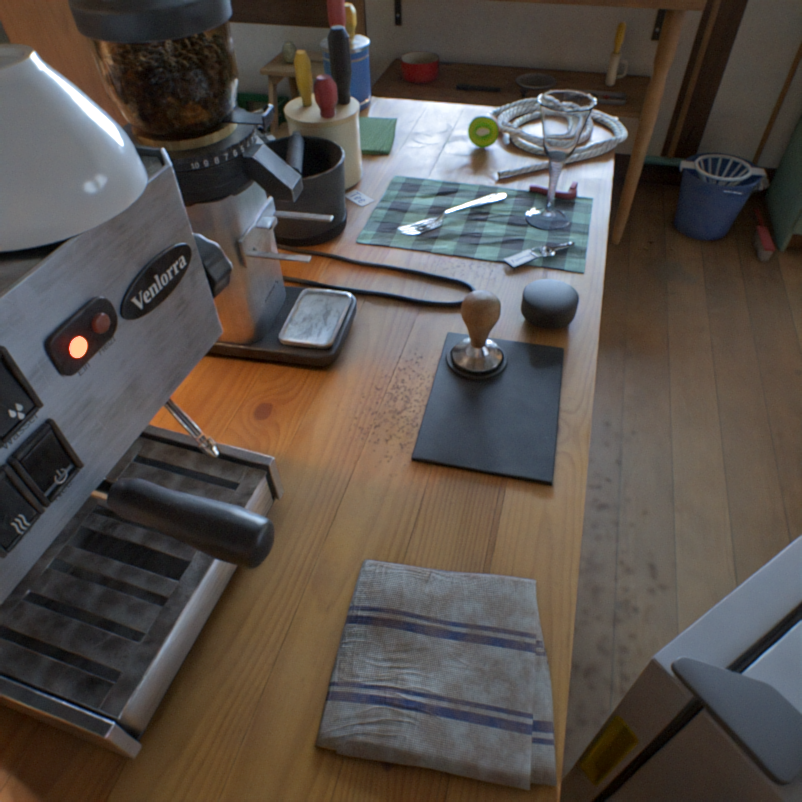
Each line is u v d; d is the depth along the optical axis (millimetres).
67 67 741
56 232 271
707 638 526
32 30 720
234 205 595
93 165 273
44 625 439
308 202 831
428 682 457
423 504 574
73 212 271
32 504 280
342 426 644
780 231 2444
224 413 661
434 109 1217
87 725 387
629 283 2295
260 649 484
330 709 447
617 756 668
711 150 2644
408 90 2456
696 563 1500
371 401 668
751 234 2506
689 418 1825
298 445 627
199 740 440
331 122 908
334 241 892
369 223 921
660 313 2168
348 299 741
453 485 589
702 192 2337
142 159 337
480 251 863
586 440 623
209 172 558
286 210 838
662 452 1739
